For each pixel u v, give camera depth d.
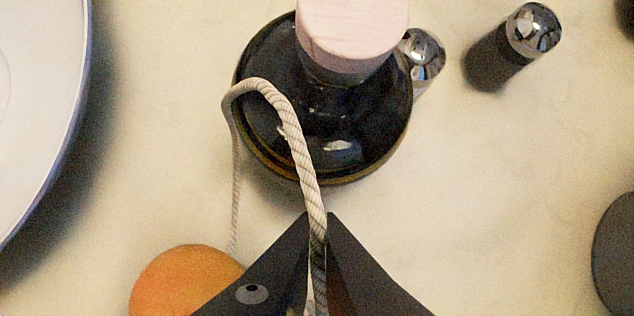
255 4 0.334
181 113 0.322
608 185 0.335
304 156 0.118
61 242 0.307
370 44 0.115
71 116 0.222
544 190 0.331
